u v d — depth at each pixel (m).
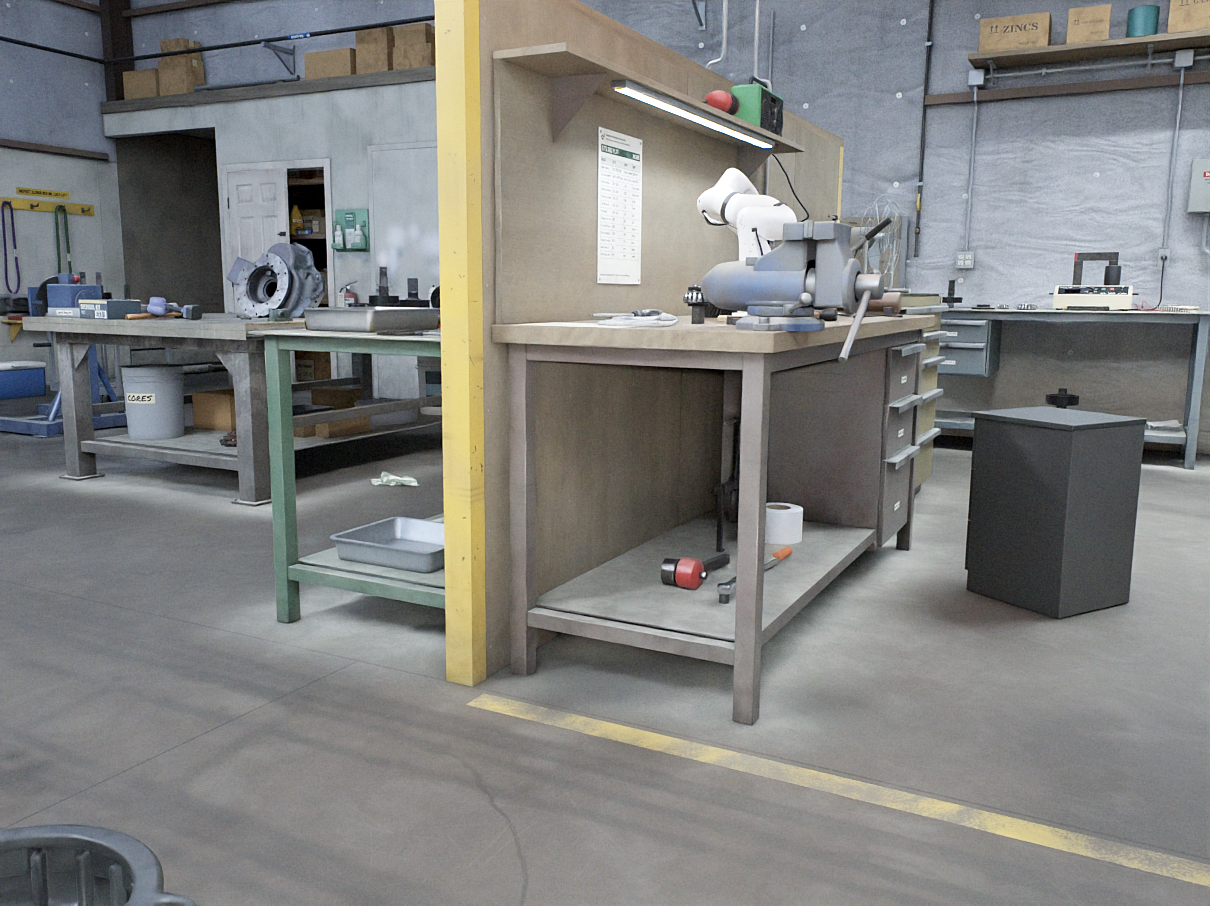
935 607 3.182
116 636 2.860
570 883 1.691
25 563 3.598
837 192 5.108
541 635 2.801
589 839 1.825
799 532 3.255
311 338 2.788
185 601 3.178
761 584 2.280
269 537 3.991
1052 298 6.589
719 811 1.927
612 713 2.365
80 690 2.480
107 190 10.237
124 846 1.509
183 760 2.119
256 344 4.506
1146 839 1.851
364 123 8.635
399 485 5.058
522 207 2.500
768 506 3.312
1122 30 6.208
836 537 3.330
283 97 9.013
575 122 2.696
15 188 9.418
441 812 1.915
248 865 1.738
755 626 2.267
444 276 2.388
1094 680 2.600
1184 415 6.227
